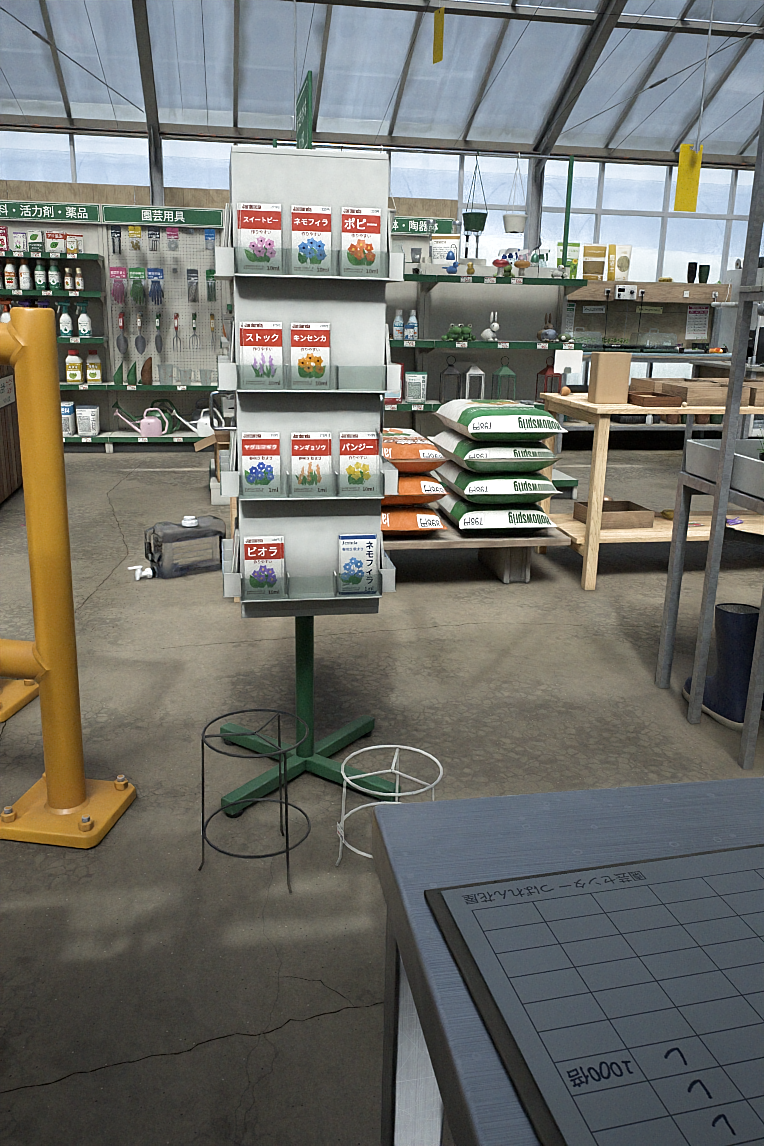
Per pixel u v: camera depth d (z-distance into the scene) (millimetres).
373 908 1702
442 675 2799
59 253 6477
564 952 413
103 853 1854
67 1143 1212
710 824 527
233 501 3336
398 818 526
